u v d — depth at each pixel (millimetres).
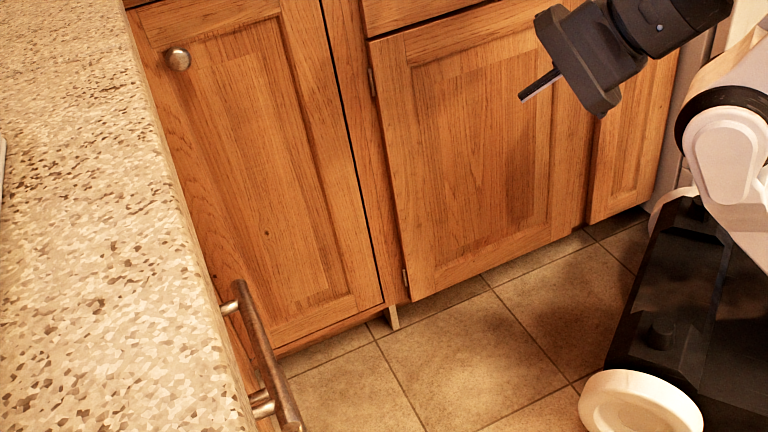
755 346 1064
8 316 274
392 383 1306
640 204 1562
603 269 1467
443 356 1340
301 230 1108
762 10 1134
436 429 1213
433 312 1436
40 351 255
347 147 1045
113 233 309
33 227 322
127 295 274
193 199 979
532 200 1292
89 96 430
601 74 602
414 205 1158
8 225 326
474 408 1236
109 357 248
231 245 1062
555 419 1196
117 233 308
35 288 285
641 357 1028
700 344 1057
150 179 341
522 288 1456
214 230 1029
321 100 973
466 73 1035
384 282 1277
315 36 908
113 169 354
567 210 1358
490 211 1258
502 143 1162
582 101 621
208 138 936
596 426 1105
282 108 957
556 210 1343
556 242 1555
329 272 1200
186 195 970
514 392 1252
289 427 365
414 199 1150
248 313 431
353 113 1011
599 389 1038
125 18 578
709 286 1146
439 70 1014
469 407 1240
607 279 1442
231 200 1017
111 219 318
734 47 895
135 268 287
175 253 291
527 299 1429
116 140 379
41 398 237
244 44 876
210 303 269
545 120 1182
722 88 846
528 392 1247
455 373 1304
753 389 1005
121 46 491
